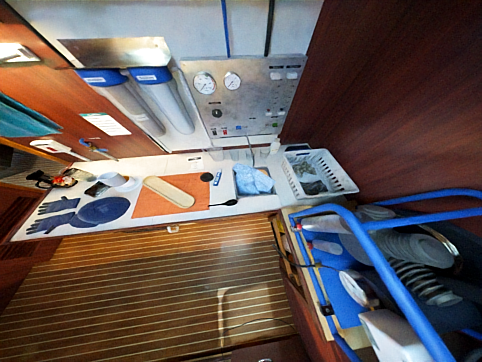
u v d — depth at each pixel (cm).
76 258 123.7
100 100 52.0
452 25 31.1
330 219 36.3
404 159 44.1
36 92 46.8
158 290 110.0
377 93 48.7
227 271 117.7
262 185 79.7
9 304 104.9
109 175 67.4
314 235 53.1
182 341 93.5
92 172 82.3
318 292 43.3
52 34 33.9
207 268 119.1
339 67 51.0
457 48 31.0
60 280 113.9
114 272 117.3
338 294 42.4
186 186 76.0
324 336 38.3
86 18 32.2
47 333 95.8
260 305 104.6
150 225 61.5
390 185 49.5
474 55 29.1
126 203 67.6
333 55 47.0
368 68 50.2
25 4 29.4
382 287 34.1
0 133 42.5
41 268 119.0
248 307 103.9
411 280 30.8
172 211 66.9
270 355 79.1
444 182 36.4
